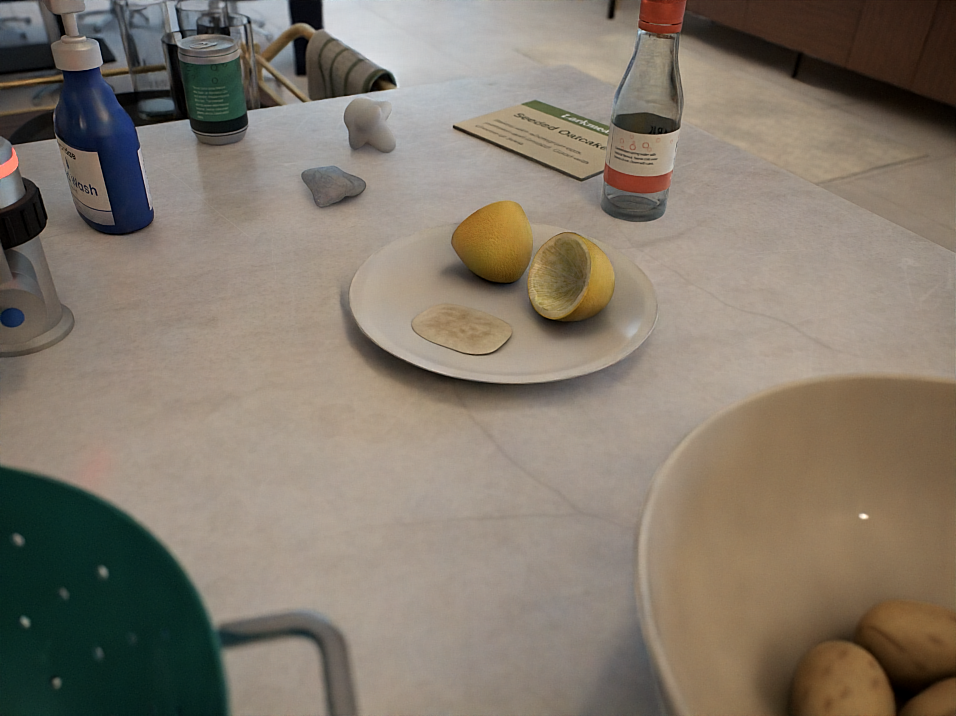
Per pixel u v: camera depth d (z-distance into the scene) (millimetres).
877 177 3111
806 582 361
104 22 4350
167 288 582
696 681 307
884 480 374
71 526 270
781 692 331
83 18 4506
